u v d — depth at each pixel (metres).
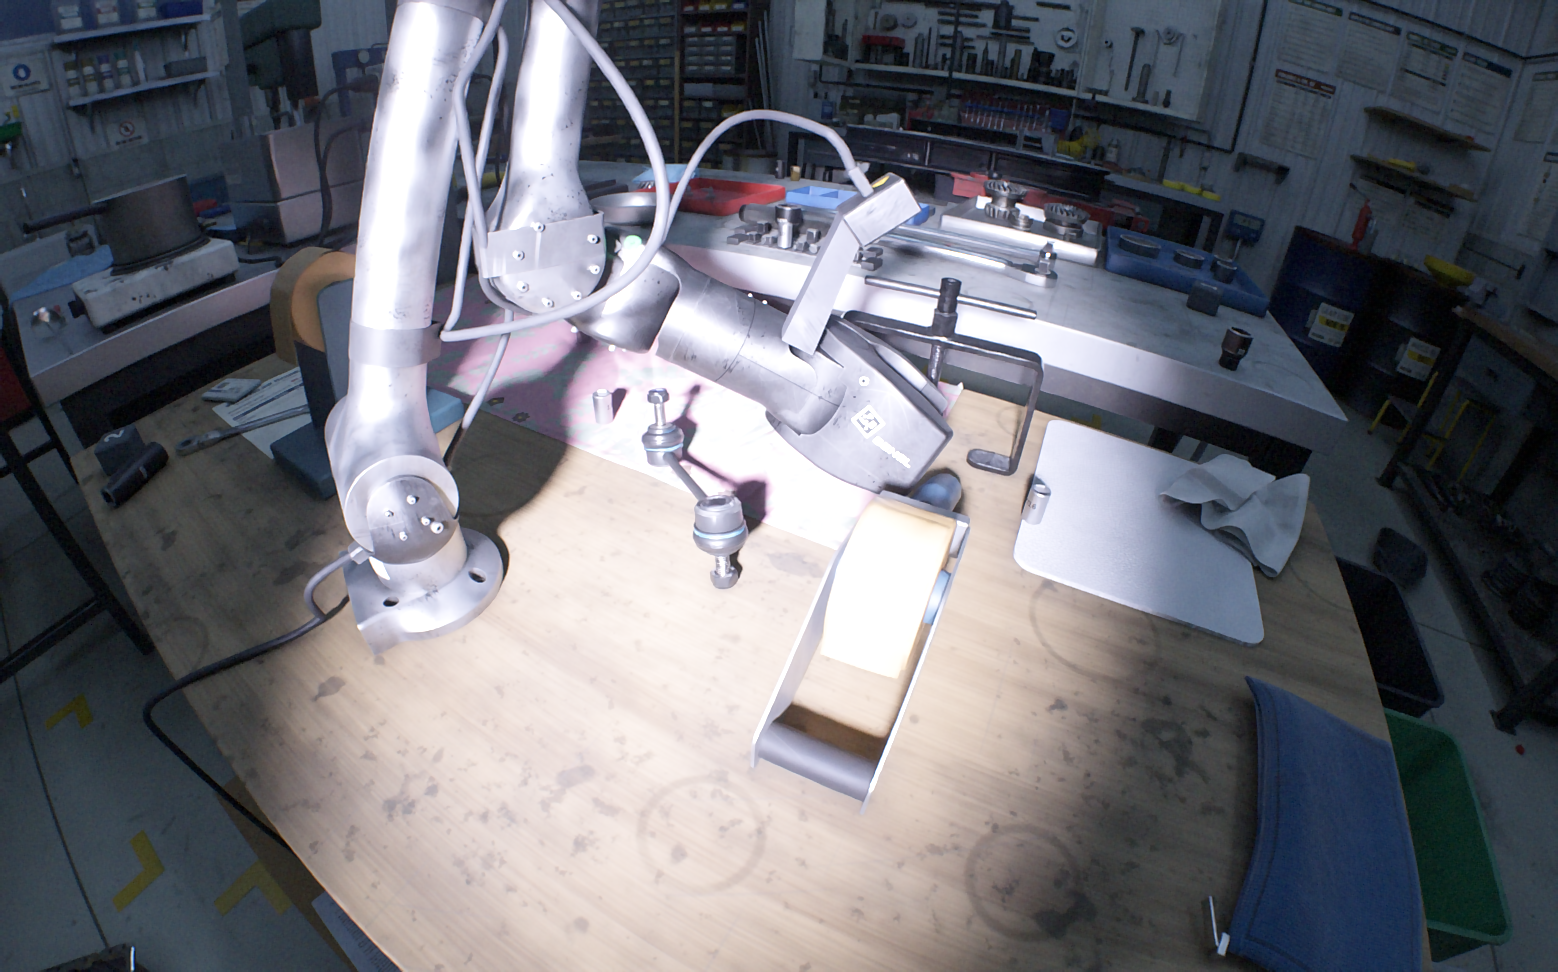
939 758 0.312
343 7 3.033
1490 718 1.076
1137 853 0.260
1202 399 0.564
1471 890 0.384
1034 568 0.436
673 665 0.357
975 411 0.642
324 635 0.344
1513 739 1.006
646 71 4.055
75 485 1.587
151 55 2.119
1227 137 2.848
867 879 0.256
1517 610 1.189
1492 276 2.047
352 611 0.364
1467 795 0.455
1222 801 0.279
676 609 0.394
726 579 0.404
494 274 0.298
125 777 0.834
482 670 0.340
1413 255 2.548
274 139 0.722
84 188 2.023
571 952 0.218
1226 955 0.209
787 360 0.391
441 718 0.309
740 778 0.299
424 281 0.284
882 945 0.229
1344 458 2.265
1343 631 0.384
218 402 0.591
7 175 1.680
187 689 0.289
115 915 0.619
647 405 0.611
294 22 1.436
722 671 0.356
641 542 0.445
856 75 3.715
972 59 3.191
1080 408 2.419
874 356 0.402
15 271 1.643
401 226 0.260
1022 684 0.354
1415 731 0.550
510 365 0.678
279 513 0.438
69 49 1.708
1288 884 0.213
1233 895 0.234
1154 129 3.044
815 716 0.333
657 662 0.358
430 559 0.350
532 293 0.316
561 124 0.290
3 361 1.751
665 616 0.388
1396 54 2.076
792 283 0.732
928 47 3.297
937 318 0.490
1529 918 0.638
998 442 0.591
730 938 0.230
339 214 0.879
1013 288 0.704
